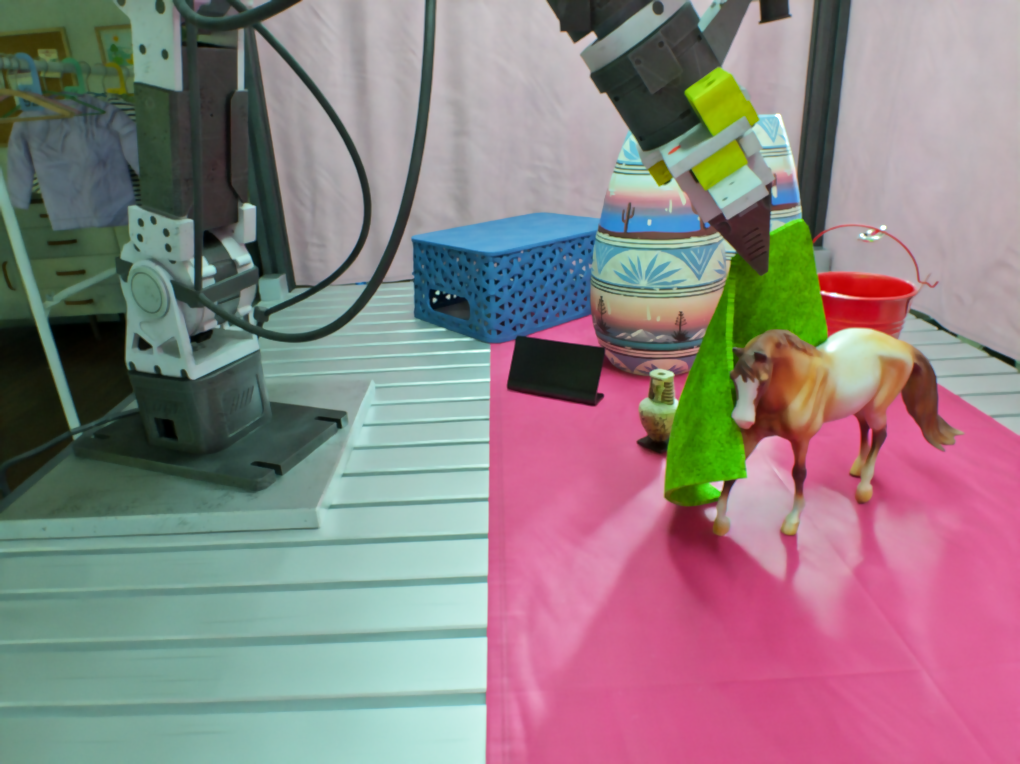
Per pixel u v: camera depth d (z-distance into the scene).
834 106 1.039
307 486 0.517
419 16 1.031
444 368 0.790
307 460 0.555
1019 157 0.692
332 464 0.547
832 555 0.434
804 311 0.440
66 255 3.622
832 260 1.100
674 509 0.492
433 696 0.351
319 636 0.396
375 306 1.043
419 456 0.589
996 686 0.330
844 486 0.508
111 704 0.352
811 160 1.070
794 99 1.081
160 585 0.441
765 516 0.478
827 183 1.084
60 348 3.766
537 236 0.890
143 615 0.414
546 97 1.078
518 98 1.084
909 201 0.884
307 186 1.125
